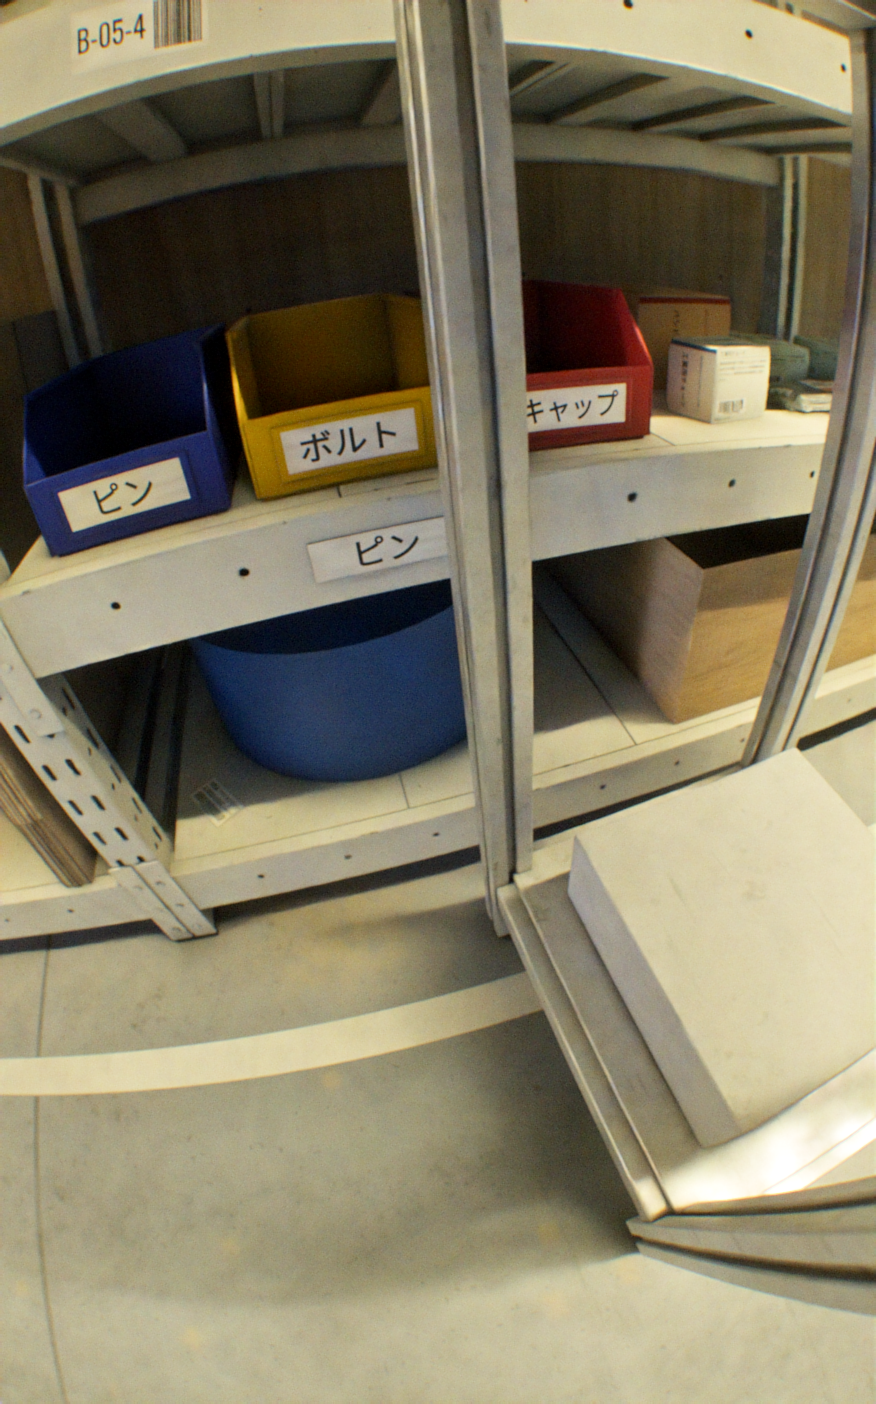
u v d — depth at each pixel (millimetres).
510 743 447
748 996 347
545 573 1003
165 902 604
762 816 464
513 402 286
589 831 473
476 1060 539
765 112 501
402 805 646
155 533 403
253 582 414
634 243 854
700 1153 335
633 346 447
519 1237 387
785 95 276
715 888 418
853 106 239
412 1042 558
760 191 821
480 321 262
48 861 530
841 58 249
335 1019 581
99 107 212
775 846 440
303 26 201
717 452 453
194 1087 510
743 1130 275
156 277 700
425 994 603
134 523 397
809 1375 214
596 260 862
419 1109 499
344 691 593
